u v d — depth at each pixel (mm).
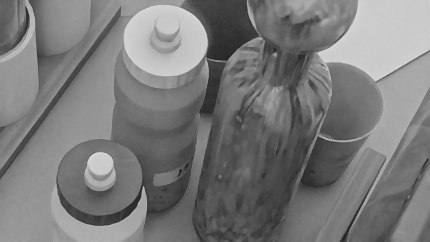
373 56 1167
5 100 1051
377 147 1128
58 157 1102
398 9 1193
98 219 856
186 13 894
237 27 1095
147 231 1076
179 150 979
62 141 1109
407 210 668
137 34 883
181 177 1037
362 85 1041
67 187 859
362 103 1056
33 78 1066
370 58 1166
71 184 861
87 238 885
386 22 1186
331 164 1051
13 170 1093
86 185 861
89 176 856
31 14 1015
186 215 1085
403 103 1150
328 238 898
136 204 869
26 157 1100
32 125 1095
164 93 896
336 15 739
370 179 921
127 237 893
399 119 1142
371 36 1177
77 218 866
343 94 1067
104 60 1149
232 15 1086
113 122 985
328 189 1105
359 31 1179
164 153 975
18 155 1100
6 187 1085
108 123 1120
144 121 926
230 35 1110
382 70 1161
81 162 869
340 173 1087
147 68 871
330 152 1025
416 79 1163
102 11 1152
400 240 659
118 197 859
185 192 1095
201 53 880
